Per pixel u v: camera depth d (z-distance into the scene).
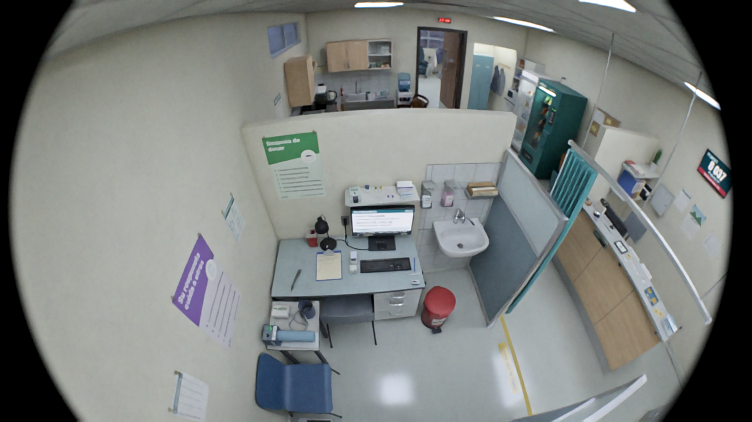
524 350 2.173
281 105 2.814
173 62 0.842
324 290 2.074
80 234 0.414
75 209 0.399
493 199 2.321
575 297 2.467
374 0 2.196
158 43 0.701
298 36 3.841
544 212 1.571
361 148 1.921
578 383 1.721
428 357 2.265
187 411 0.682
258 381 1.424
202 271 1.121
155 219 0.804
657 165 1.952
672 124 1.629
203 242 1.168
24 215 0.209
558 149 3.959
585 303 2.269
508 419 1.646
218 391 0.975
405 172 2.098
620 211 2.824
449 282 2.924
